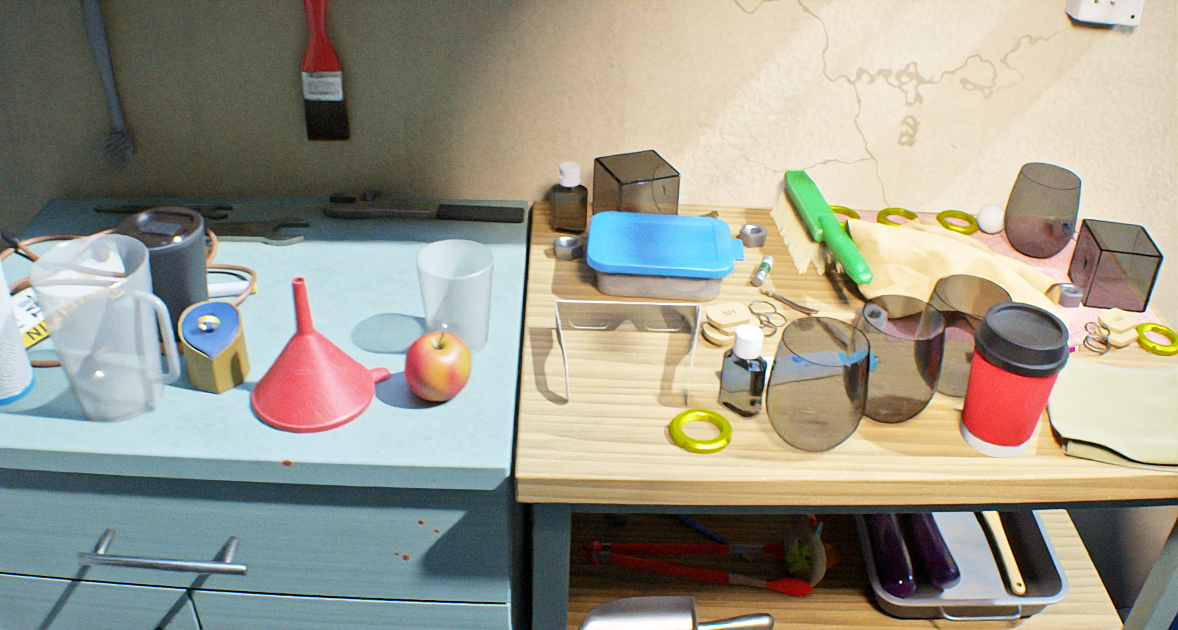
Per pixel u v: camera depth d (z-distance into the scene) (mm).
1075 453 889
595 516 1304
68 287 1077
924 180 1295
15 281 1124
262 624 1008
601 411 947
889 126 1256
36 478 907
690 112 1252
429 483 893
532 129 1267
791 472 879
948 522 1291
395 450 896
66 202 1294
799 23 1188
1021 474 875
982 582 1201
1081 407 948
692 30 1196
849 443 912
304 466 885
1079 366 1003
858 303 1112
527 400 959
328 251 1188
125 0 1174
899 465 886
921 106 1240
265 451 889
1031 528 1230
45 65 1217
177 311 976
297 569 962
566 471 877
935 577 1166
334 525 929
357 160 1291
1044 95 1226
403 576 963
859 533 1210
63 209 1277
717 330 1041
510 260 1176
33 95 1238
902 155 1277
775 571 1225
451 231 1232
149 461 886
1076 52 1193
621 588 1201
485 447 902
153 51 1210
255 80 1232
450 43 1208
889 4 1171
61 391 953
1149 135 1250
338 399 920
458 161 1291
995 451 892
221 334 946
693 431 924
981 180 1293
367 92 1241
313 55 1192
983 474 875
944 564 1168
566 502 887
